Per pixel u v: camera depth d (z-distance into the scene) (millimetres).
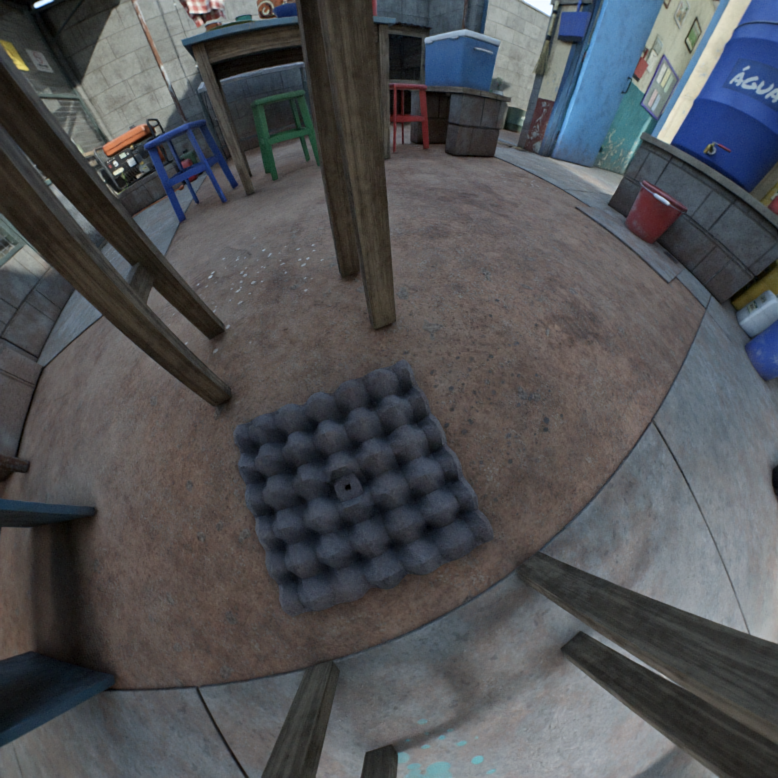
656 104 975
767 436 277
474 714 147
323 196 765
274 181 950
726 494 240
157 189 1226
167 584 223
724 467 268
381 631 225
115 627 157
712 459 283
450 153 1126
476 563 268
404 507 280
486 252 566
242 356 422
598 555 245
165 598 210
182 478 311
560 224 706
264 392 387
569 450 335
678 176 506
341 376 399
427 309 465
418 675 186
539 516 292
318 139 223
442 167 964
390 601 247
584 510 282
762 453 258
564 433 349
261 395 384
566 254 597
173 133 476
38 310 464
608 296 516
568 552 255
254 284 520
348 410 344
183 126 474
